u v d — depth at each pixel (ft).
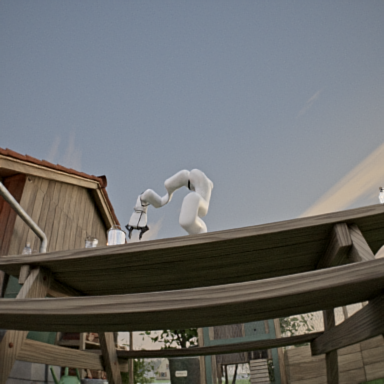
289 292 1.746
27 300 2.068
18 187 11.420
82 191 16.213
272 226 3.327
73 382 6.975
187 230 5.037
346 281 1.695
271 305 1.935
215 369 12.408
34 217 11.716
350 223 3.255
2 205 11.111
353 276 1.699
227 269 4.215
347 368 7.676
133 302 1.916
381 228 3.470
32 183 11.915
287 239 3.477
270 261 4.070
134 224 6.027
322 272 1.761
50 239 12.588
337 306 2.283
